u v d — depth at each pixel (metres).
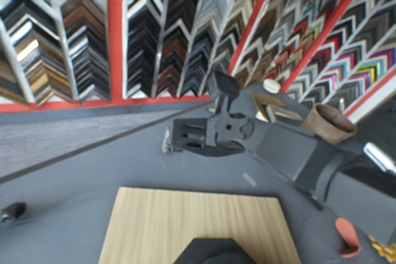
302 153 0.120
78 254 0.308
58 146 1.322
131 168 0.446
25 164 1.172
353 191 0.108
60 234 0.319
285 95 1.049
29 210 0.330
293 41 2.032
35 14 0.957
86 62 1.240
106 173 0.419
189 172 0.488
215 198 0.440
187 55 1.578
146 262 0.315
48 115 1.410
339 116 0.693
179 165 0.494
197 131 0.296
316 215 0.515
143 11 1.145
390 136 3.363
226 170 0.531
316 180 0.127
